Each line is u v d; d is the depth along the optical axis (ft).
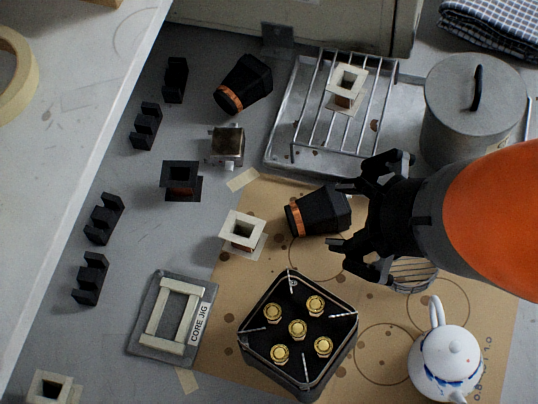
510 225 1.691
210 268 3.319
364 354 3.076
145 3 2.065
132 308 3.260
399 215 2.203
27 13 2.088
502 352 3.028
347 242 2.545
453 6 3.634
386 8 3.397
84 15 2.064
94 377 3.127
